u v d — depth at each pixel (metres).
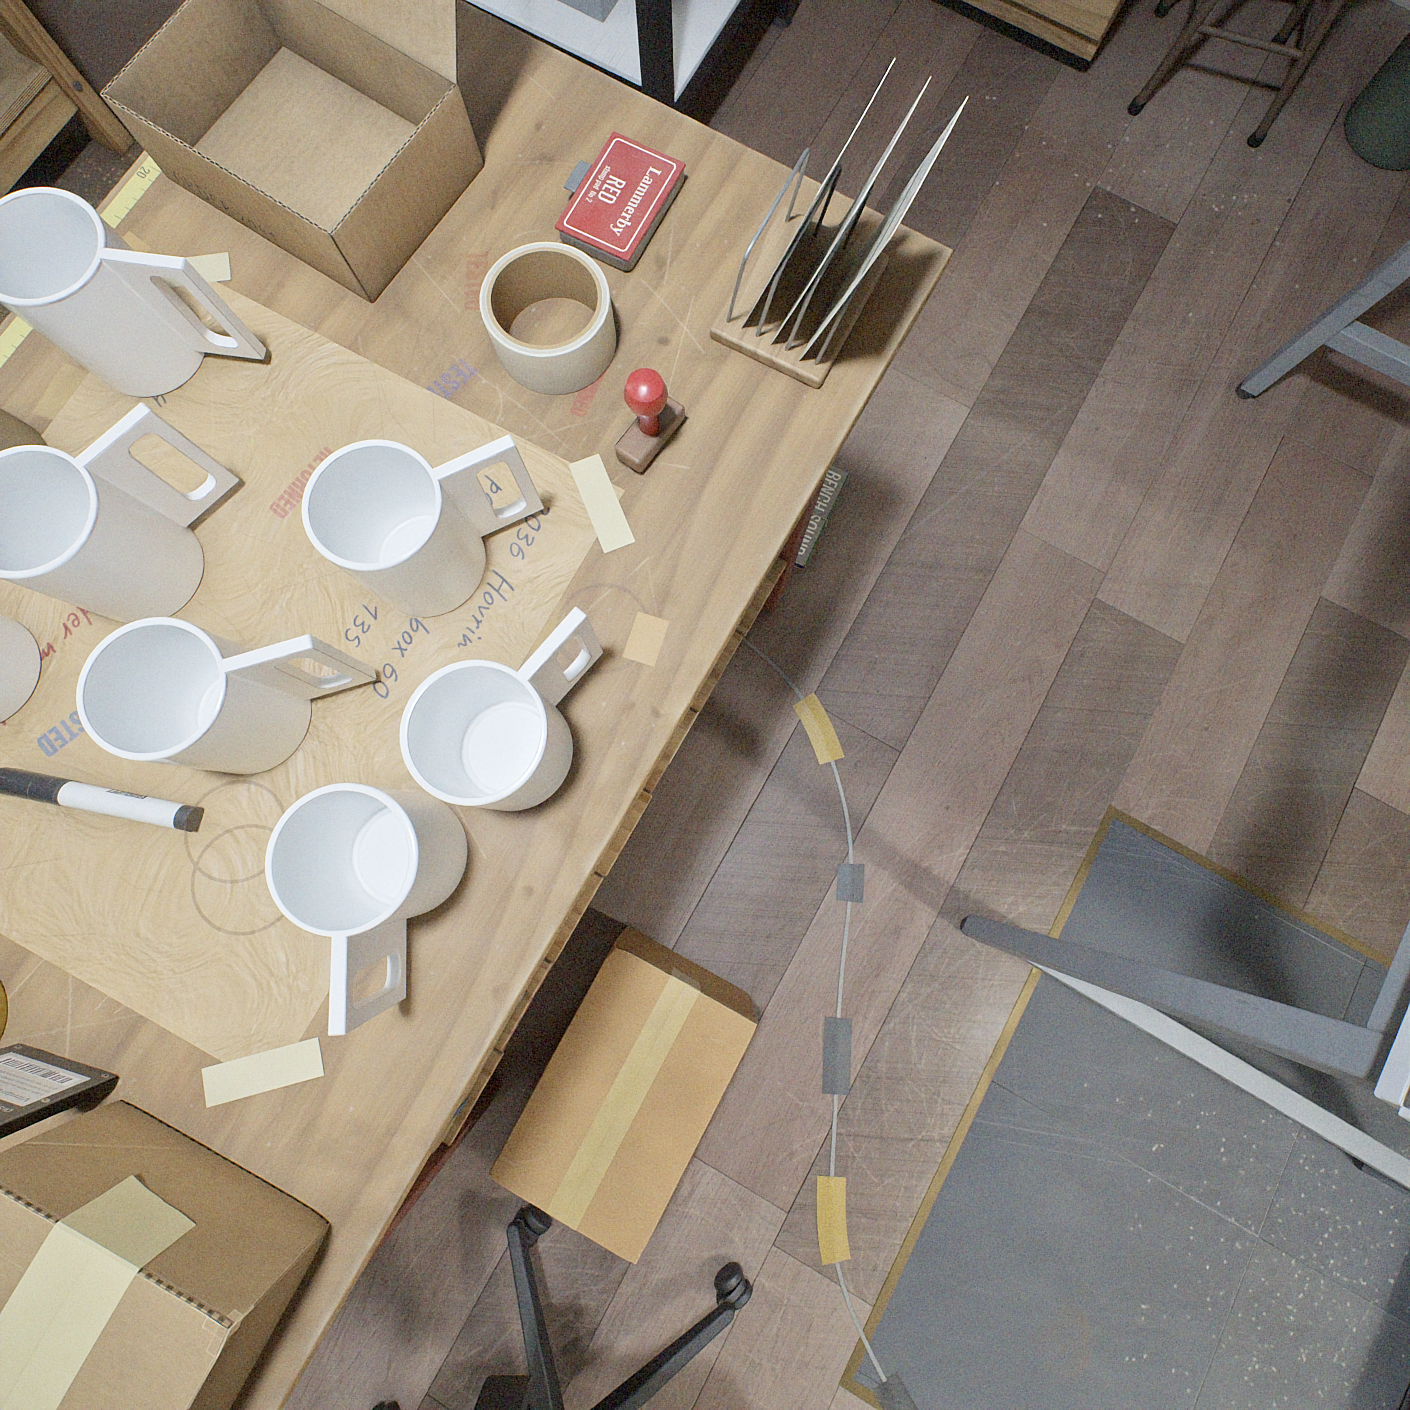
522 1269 1.157
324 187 0.601
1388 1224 1.284
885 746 1.405
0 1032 0.490
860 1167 1.282
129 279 0.494
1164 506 1.499
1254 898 1.372
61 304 0.477
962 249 1.589
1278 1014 0.620
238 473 0.561
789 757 1.398
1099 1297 1.255
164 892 0.509
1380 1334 1.255
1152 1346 1.245
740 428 0.576
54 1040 0.493
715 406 0.579
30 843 0.513
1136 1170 1.289
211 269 0.589
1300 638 1.457
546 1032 1.308
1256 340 1.566
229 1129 0.486
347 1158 0.484
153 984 0.499
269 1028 0.496
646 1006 1.101
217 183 0.552
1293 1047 0.591
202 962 0.502
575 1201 1.054
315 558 0.551
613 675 0.542
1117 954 1.350
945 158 1.626
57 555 0.518
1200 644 1.451
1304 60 1.491
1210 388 1.545
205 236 0.595
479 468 0.467
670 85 1.330
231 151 0.604
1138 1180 1.287
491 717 0.529
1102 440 1.520
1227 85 1.670
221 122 0.609
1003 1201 1.277
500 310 0.561
